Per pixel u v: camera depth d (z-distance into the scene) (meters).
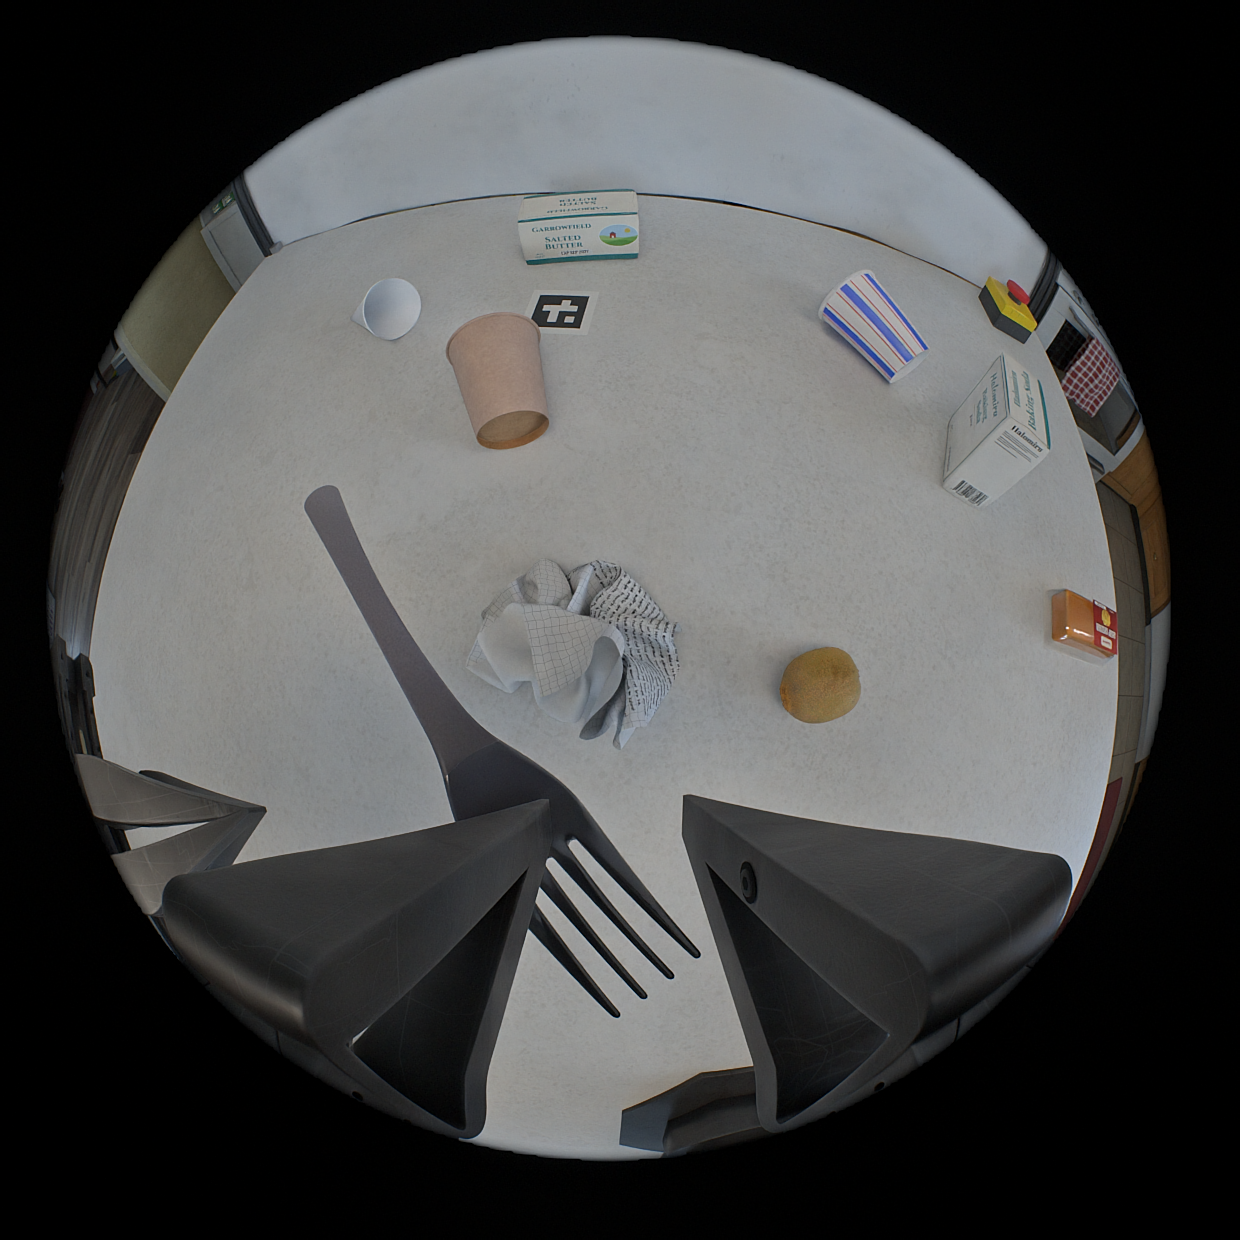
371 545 0.367
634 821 0.305
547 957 0.279
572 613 0.302
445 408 0.400
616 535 0.360
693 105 0.335
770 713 0.320
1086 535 0.344
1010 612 0.329
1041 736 0.296
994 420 0.274
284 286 0.496
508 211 0.495
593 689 0.321
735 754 0.314
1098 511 0.351
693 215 0.476
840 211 0.447
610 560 0.355
